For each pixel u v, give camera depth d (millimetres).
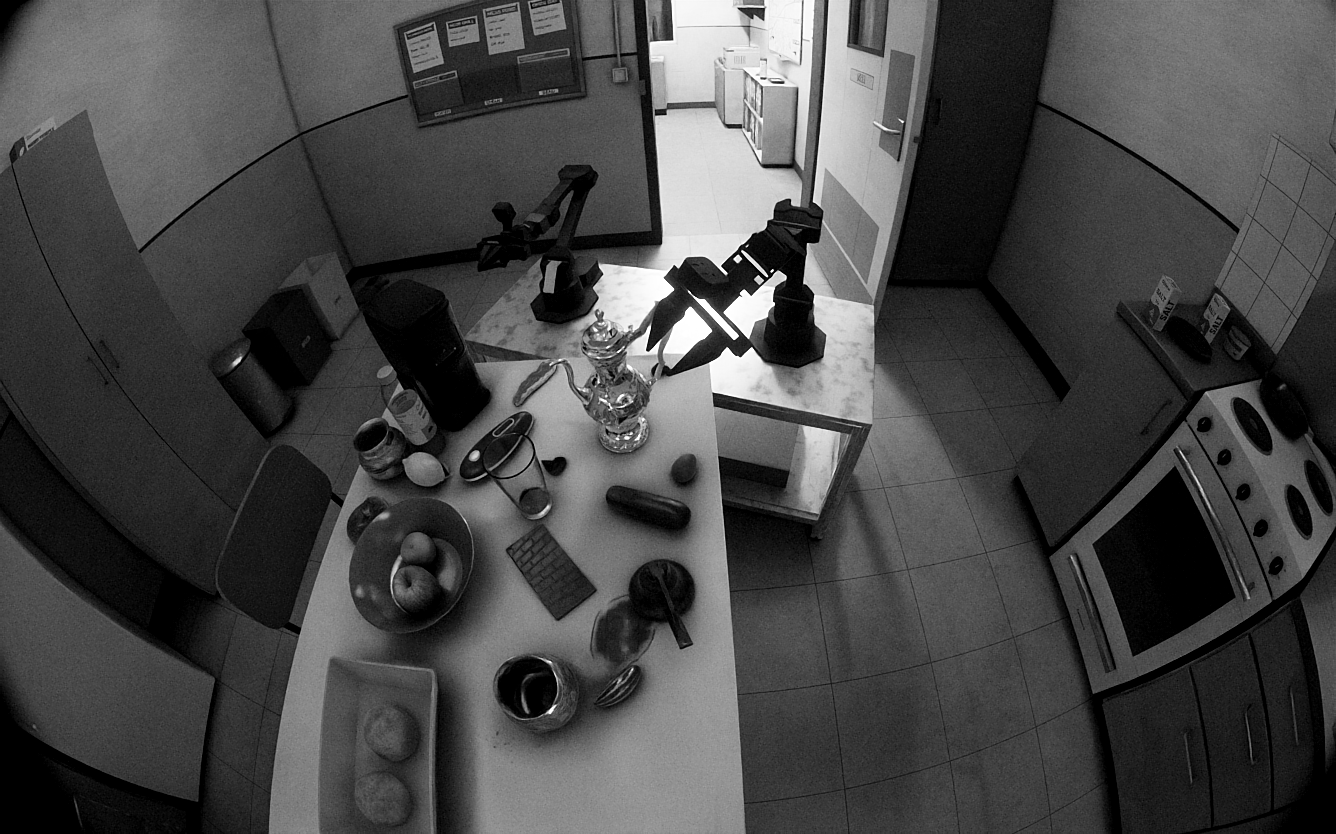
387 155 2318
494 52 1979
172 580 1072
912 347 2107
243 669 943
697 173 3858
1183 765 336
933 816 732
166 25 749
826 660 1142
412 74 1986
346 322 2435
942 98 1698
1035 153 1754
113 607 654
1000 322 2235
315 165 2263
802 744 965
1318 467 352
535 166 2492
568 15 1884
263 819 535
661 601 586
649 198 2677
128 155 825
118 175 795
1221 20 429
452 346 796
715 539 696
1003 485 1507
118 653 435
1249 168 571
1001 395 1845
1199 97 692
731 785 425
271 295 2027
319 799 298
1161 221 1057
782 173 3828
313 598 583
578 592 628
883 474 1604
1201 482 608
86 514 645
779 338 1141
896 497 1528
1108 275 1410
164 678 594
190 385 1138
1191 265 941
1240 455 492
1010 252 2124
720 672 543
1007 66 1533
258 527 619
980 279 2415
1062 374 1774
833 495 1228
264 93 1668
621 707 509
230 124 1469
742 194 3474
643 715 501
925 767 852
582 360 1011
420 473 731
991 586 1229
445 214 2655
